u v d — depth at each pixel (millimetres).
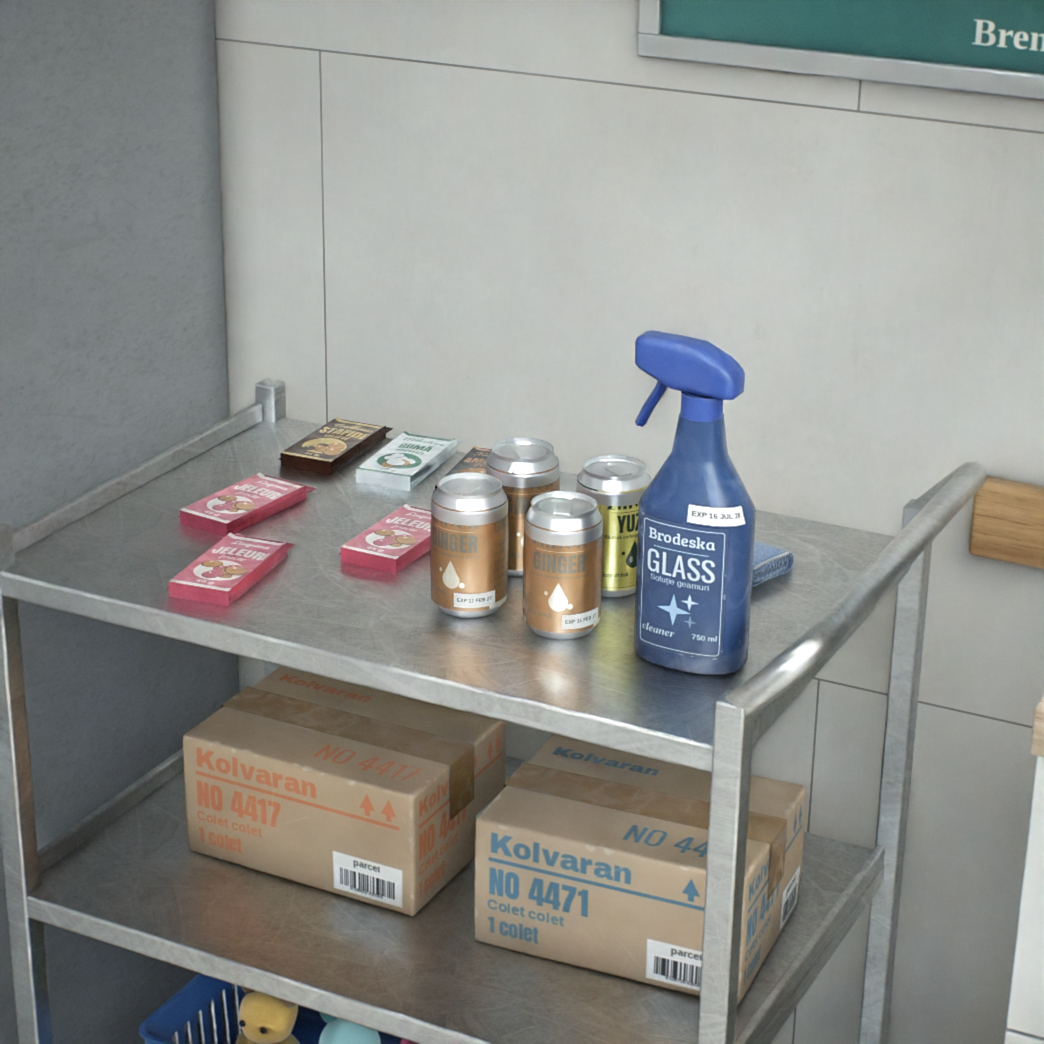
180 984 2748
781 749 2424
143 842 2259
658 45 2209
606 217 2309
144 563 2057
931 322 2184
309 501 2202
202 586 1974
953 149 2117
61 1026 2534
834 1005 2502
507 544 1949
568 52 2267
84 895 2166
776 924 2092
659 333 1807
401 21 2343
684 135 2239
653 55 2215
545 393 2412
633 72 2241
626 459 2002
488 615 1962
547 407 2417
